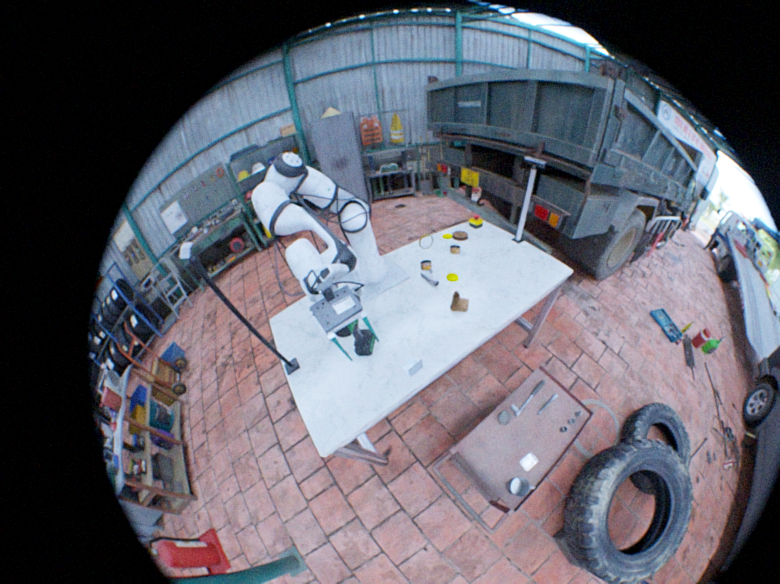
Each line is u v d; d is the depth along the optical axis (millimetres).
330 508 1135
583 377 1614
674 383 1537
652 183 1116
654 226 2051
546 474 822
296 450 1326
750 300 1561
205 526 863
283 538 981
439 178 3578
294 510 1100
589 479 926
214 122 945
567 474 1235
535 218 3034
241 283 2457
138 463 528
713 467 1018
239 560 797
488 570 946
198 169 1366
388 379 745
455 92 1173
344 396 711
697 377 1551
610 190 1409
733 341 1839
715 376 1536
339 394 715
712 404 1361
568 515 921
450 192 2287
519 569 935
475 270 1062
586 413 964
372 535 1064
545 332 1860
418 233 2807
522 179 1423
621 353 1734
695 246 3865
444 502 1183
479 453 890
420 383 737
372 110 2312
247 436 1347
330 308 488
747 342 1838
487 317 891
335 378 747
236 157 1594
